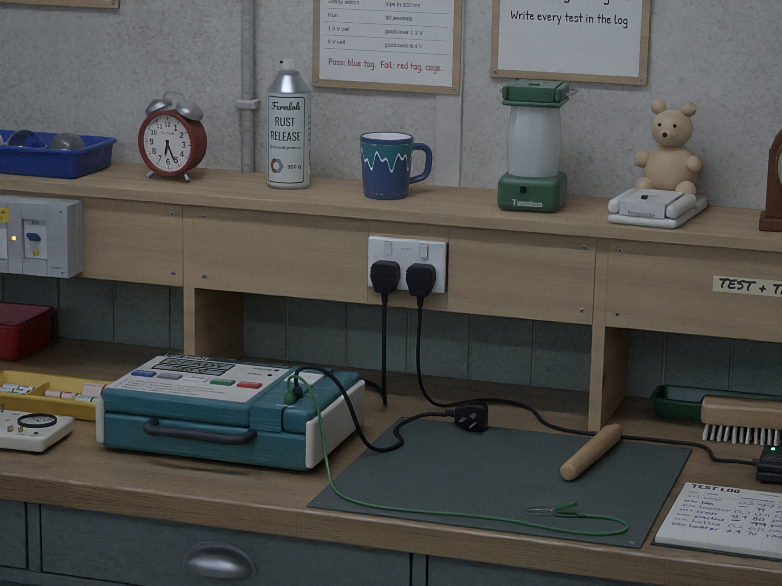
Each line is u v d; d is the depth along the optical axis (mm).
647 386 2886
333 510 2384
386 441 2648
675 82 2778
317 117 2955
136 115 3046
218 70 2987
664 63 2776
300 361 3050
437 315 2963
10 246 2873
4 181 2900
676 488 2489
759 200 2779
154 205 2847
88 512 2514
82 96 3067
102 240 2886
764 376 2829
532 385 2945
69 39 3052
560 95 2670
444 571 2379
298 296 2809
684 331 2647
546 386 2935
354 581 2419
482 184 2899
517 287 2705
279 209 2775
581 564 2285
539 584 2344
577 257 2669
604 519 2362
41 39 3067
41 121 3099
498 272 2709
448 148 2896
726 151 2777
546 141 2697
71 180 2897
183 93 3013
